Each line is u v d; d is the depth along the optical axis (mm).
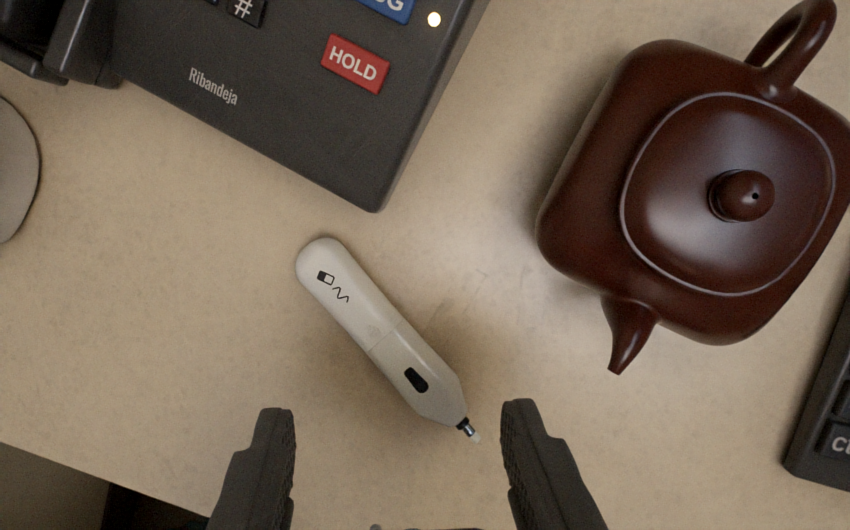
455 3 201
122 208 280
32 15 223
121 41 244
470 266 259
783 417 248
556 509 147
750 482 254
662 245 179
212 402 287
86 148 279
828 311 240
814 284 239
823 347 242
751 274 176
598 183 194
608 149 193
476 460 271
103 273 286
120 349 291
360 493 282
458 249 259
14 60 233
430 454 274
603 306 211
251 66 231
